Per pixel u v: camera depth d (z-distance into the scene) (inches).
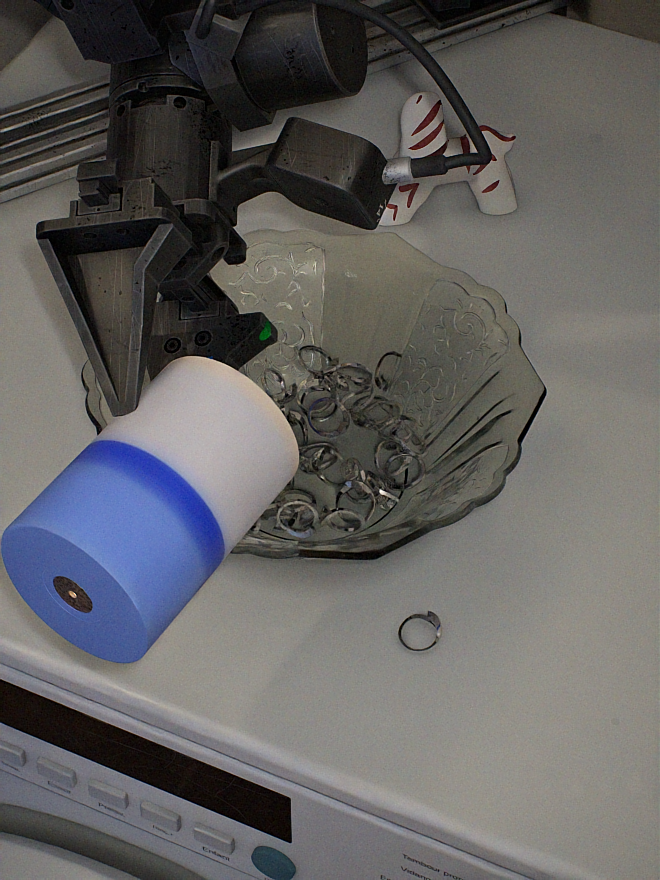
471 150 47.51
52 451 44.09
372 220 36.40
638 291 47.26
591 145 50.64
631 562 42.07
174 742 40.51
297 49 35.97
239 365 38.48
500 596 41.50
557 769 38.81
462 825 38.06
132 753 41.47
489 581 41.76
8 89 52.12
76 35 36.19
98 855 46.85
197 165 36.54
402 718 39.58
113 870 44.71
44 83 52.27
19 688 41.69
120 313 34.90
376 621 41.10
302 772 39.00
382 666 40.38
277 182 36.65
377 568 41.98
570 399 45.05
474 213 49.02
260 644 40.74
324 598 41.48
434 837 38.47
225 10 35.93
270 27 36.04
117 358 34.79
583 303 47.01
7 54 54.77
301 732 39.37
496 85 52.18
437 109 46.83
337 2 35.37
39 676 40.87
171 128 36.60
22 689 41.67
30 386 45.34
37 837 47.60
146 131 36.62
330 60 36.10
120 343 34.82
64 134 49.69
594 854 37.61
